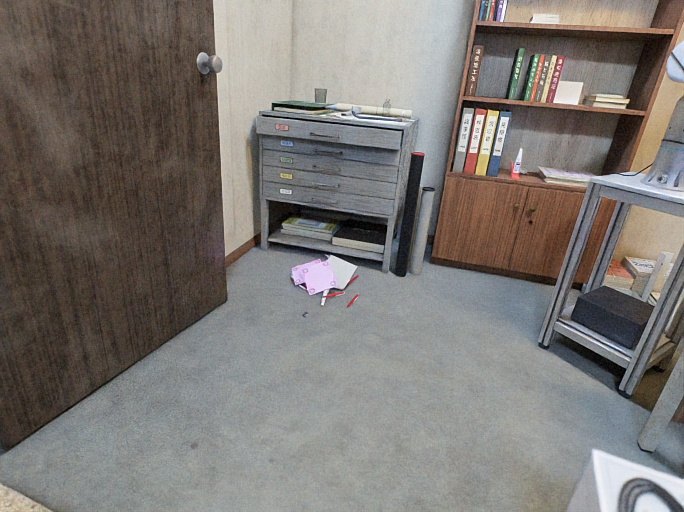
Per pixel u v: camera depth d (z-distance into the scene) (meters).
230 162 1.966
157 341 1.453
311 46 2.368
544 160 2.239
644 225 2.239
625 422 1.307
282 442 1.141
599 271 1.669
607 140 2.122
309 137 1.946
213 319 1.667
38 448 1.068
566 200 1.989
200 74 1.355
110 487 0.986
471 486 1.058
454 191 2.120
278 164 2.108
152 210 1.300
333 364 1.463
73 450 1.070
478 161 2.070
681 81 1.171
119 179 1.166
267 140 2.076
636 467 0.631
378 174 1.984
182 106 1.316
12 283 0.966
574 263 1.476
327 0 2.256
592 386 1.456
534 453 1.169
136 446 1.095
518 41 2.069
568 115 2.129
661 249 2.260
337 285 1.916
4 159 0.894
